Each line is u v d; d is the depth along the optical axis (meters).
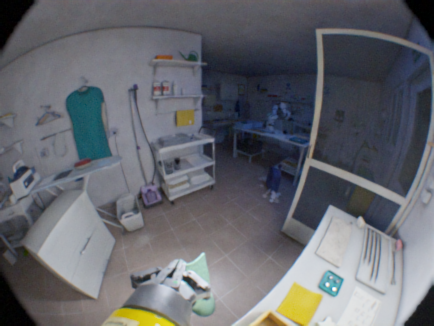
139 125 1.676
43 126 0.774
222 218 1.704
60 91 0.815
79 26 0.524
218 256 1.206
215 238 1.417
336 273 0.347
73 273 0.449
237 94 4.888
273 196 2.045
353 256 0.385
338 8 0.460
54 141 0.922
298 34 1.301
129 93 1.437
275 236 1.400
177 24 1.259
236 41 1.914
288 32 1.324
